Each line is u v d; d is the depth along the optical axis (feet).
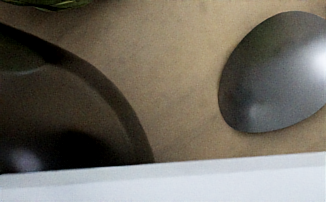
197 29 0.870
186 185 0.187
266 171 0.195
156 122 0.853
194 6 0.884
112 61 0.918
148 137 0.851
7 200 0.179
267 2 0.835
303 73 0.711
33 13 1.019
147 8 0.920
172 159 0.825
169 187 0.186
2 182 0.193
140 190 0.184
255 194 0.181
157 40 0.894
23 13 1.029
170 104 0.852
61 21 0.987
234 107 0.772
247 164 0.203
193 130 0.825
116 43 0.925
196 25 0.873
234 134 0.797
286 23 0.747
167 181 0.189
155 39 0.896
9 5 1.049
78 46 0.955
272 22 0.762
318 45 0.716
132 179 0.191
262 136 0.780
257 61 0.743
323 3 0.799
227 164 0.204
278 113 0.728
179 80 0.858
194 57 0.858
